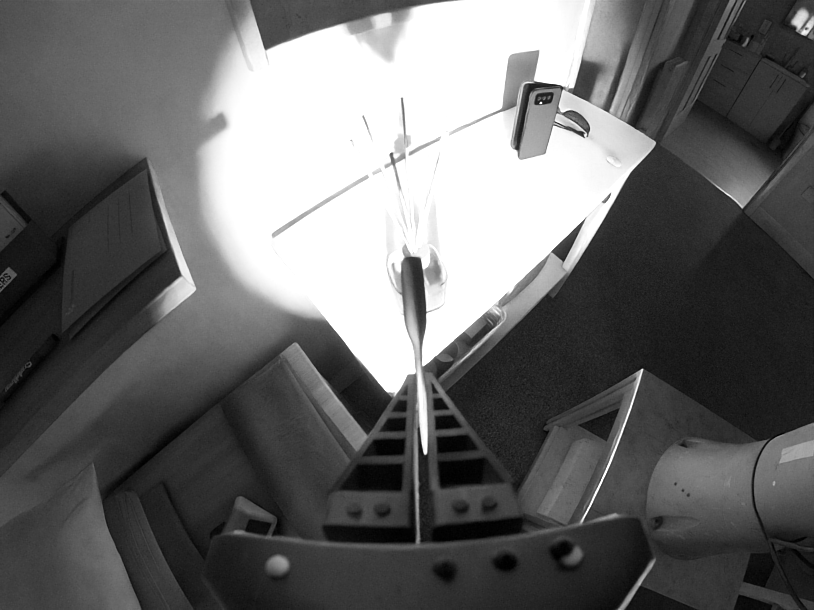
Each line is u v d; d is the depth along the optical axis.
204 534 0.497
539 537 0.063
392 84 0.465
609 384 1.131
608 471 0.460
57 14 0.125
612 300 1.311
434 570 0.059
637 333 1.226
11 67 0.123
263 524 0.486
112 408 0.461
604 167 0.570
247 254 0.512
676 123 1.982
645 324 1.243
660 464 0.441
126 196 0.236
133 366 0.456
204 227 0.417
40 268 0.197
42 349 0.158
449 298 0.435
